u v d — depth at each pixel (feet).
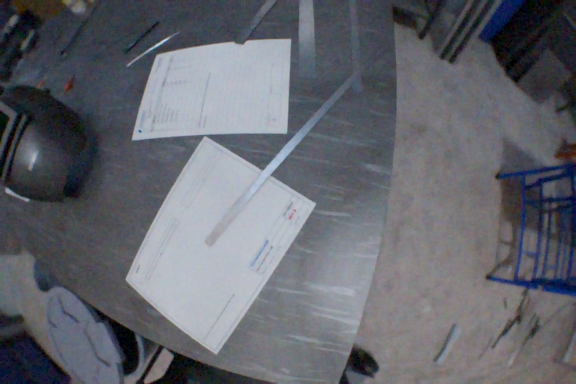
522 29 2.621
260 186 1.050
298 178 1.053
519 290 3.481
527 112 4.005
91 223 1.091
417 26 4.460
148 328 1.002
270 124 1.089
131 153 1.123
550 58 2.355
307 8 1.181
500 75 4.187
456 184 3.934
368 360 3.325
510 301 3.477
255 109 1.103
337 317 0.968
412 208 3.940
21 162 0.643
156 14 1.282
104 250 1.066
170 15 1.262
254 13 1.202
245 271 1.014
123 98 1.180
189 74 1.159
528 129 3.946
